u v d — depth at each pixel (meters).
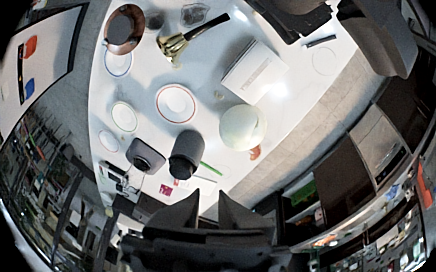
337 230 1.047
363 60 0.991
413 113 0.565
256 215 0.094
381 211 0.934
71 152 2.046
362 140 1.201
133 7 0.171
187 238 0.070
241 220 0.087
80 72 1.266
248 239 0.068
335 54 0.307
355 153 1.223
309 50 0.317
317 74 0.350
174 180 0.627
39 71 0.538
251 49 0.276
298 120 0.434
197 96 0.420
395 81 0.820
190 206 0.102
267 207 2.086
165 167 0.598
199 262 0.056
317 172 1.619
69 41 0.846
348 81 1.162
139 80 0.398
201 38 0.329
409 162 0.538
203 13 0.291
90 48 1.103
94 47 1.105
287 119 0.436
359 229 1.105
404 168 0.581
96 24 0.939
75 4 0.524
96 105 0.454
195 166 0.413
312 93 0.382
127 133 0.516
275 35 0.310
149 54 0.354
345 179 1.221
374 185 0.883
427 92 0.324
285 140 1.631
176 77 0.391
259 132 0.362
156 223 0.071
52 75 0.829
